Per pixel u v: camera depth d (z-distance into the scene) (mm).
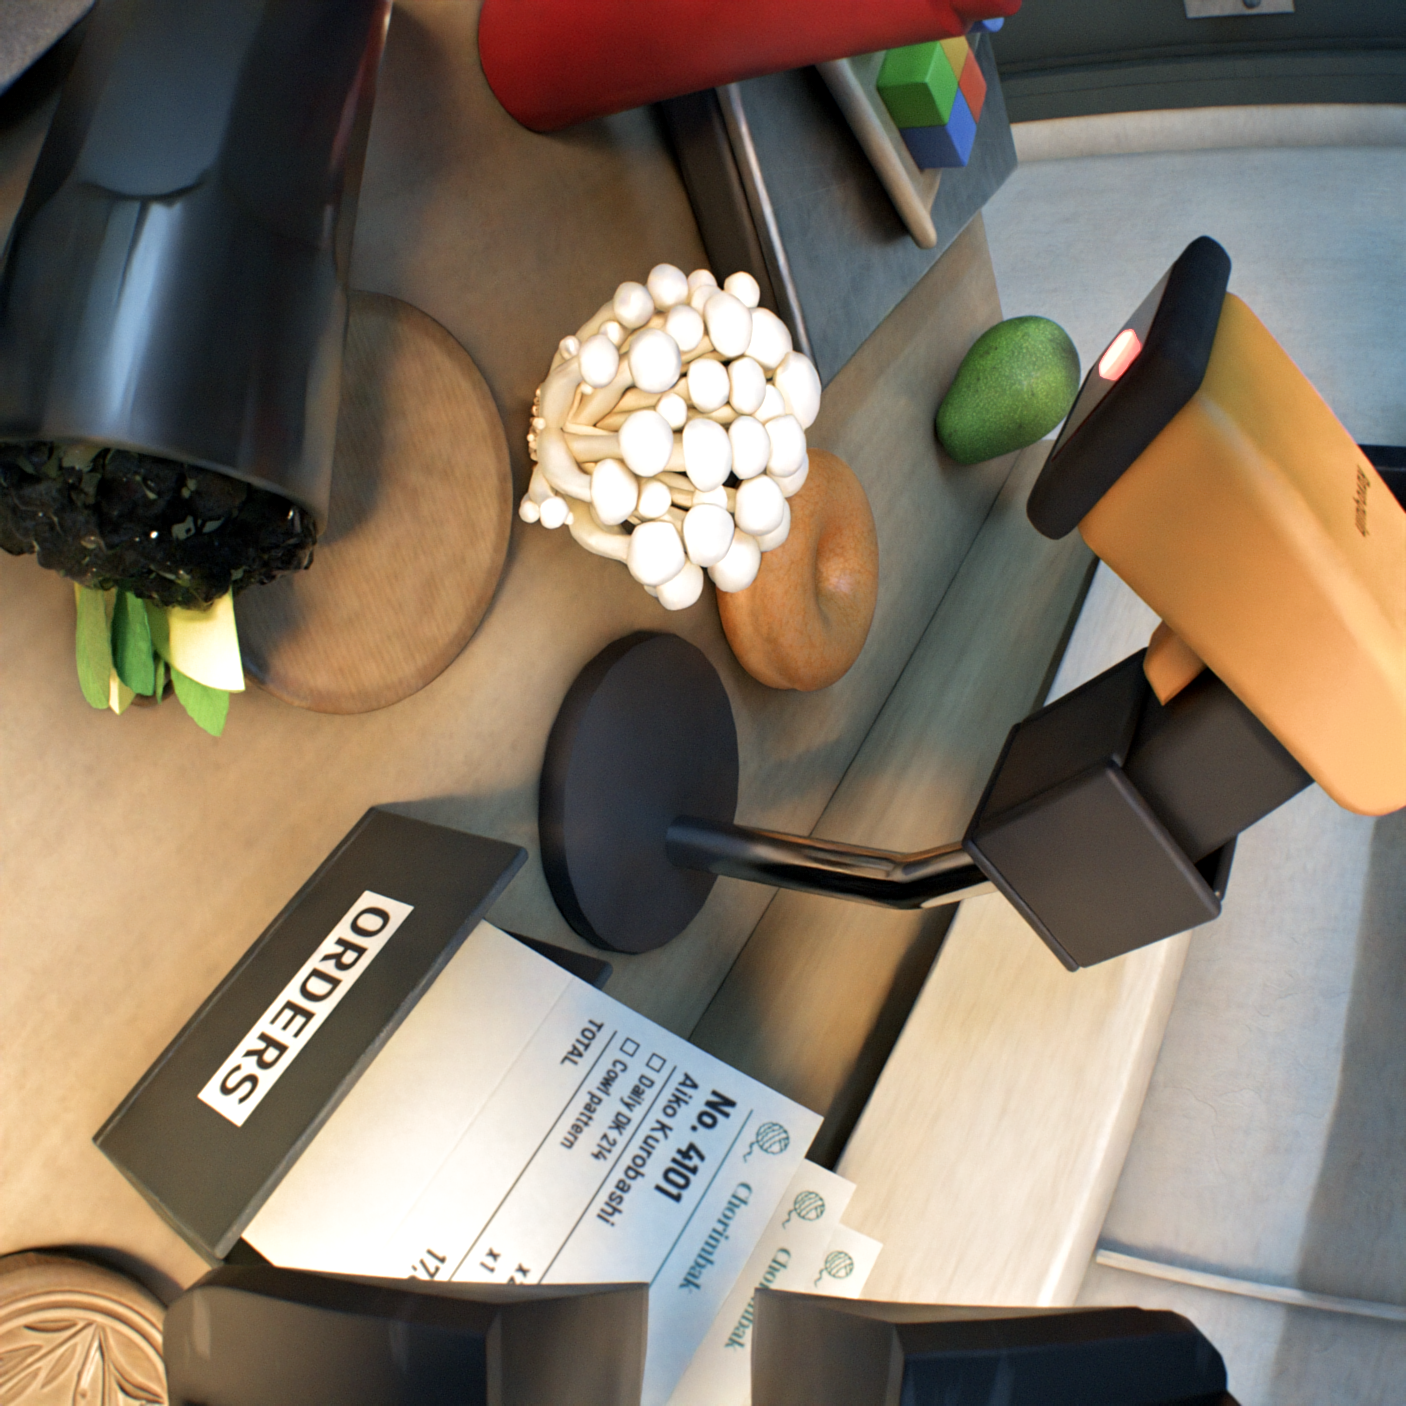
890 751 567
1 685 227
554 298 373
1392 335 768
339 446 284
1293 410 217
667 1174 258
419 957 265
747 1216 251
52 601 237
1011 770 318
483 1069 274
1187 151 1303
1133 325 236
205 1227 215
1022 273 1098
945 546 656
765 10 275
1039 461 741
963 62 448
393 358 293
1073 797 279
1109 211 1183
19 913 232
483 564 322
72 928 244
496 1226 246
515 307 358
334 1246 239
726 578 354
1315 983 396
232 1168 227
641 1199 253
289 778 299
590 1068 276
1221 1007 407
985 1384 74
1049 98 1372
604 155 388
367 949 273
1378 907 408
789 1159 261
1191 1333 74
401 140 312
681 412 329
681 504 347
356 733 318
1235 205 1094
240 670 215
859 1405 87
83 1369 231
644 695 406
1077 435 219
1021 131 1429
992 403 605
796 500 440
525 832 380
